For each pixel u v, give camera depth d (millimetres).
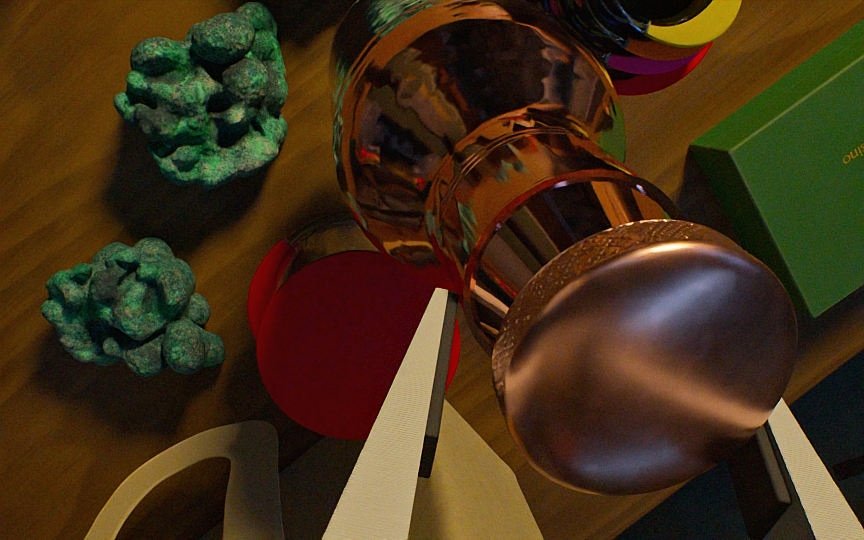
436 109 144
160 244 365
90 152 362
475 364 435
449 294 113
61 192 366
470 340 429
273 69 348
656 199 106
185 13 348
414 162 146
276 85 342
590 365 80
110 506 365
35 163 360
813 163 371
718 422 87
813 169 372
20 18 338
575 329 79
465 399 441
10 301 380
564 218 98
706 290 79
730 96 404
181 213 379
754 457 96
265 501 285
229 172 341
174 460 373
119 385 404
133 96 322
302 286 278
